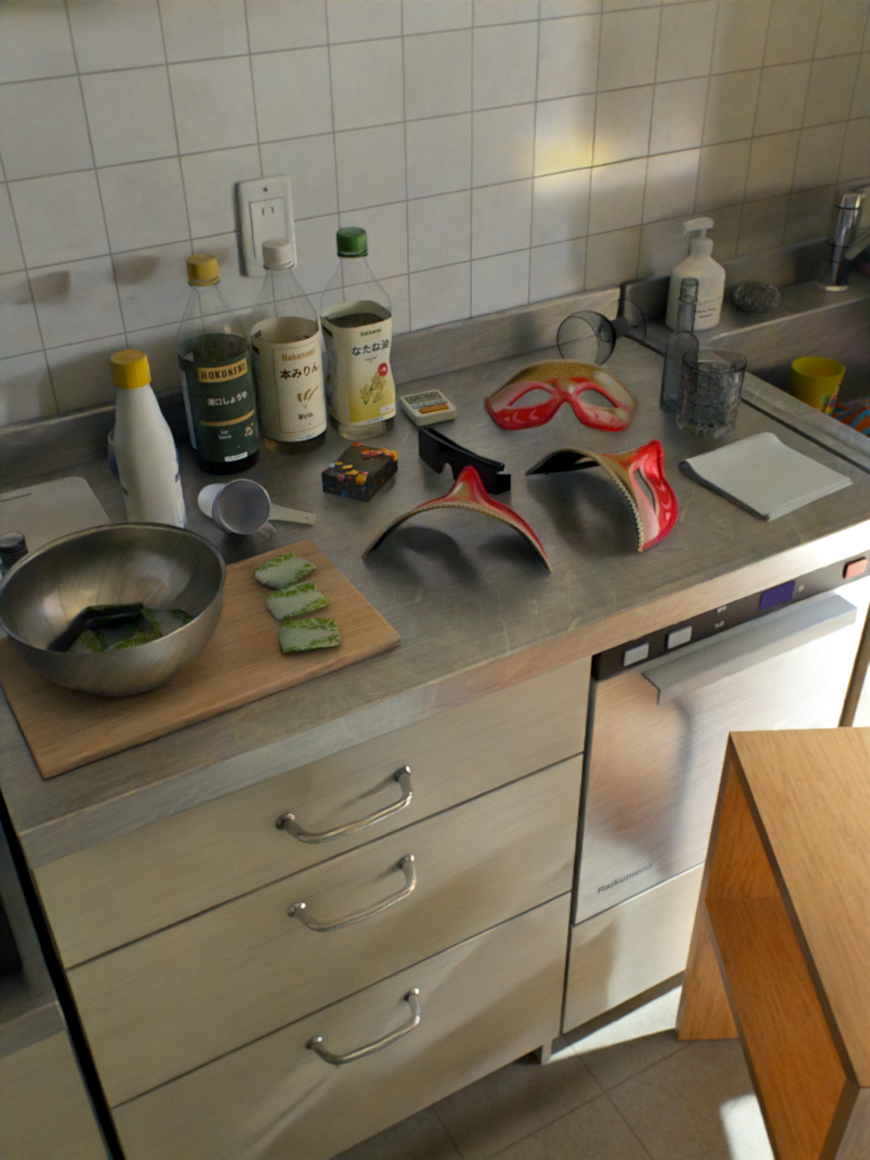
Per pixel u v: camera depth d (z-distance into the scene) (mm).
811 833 1242
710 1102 1631
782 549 1262
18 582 1079
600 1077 1665
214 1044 1240
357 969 1299
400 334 1599
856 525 1302
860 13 1723
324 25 1344
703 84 1649
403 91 1433
